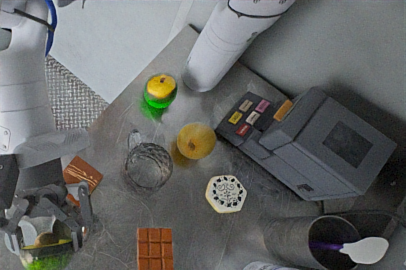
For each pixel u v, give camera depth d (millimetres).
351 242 463
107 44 1050
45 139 273
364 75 501
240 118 596
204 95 641
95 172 566
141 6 767
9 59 267
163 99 576
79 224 362
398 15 407
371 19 432
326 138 474
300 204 583
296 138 476
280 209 581
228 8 414
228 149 611
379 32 438
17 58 269
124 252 562
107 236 569
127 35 916
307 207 582
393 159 585
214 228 572
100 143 615
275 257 550
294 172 533
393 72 466
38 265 345
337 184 477
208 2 611
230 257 559
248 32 447
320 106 491
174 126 624
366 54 473
